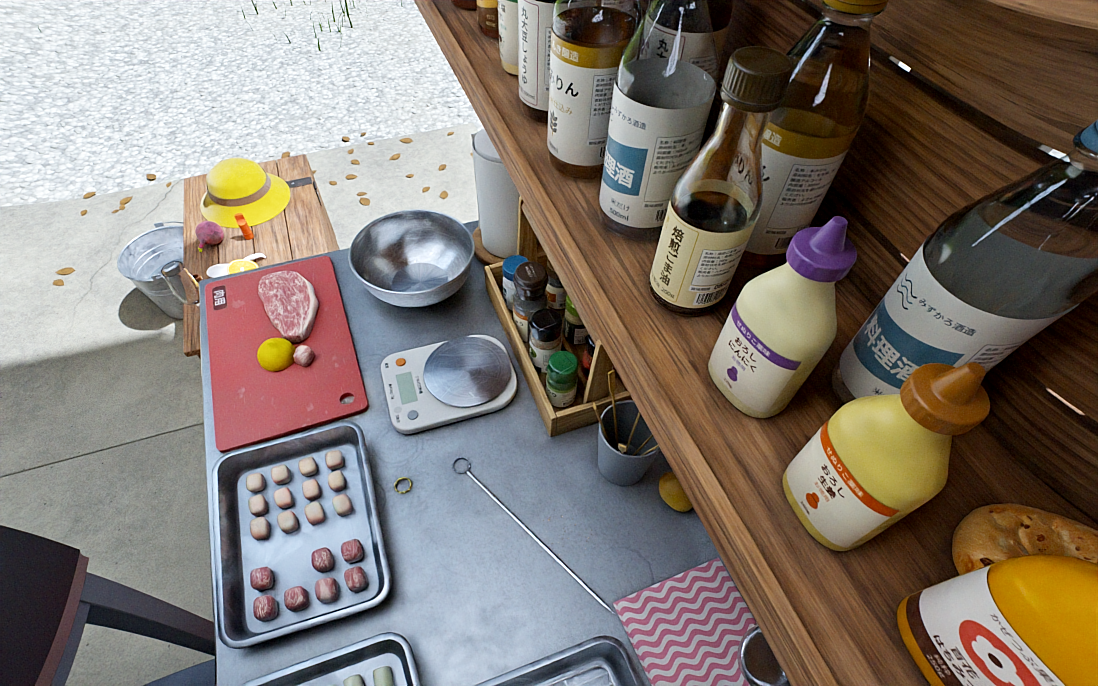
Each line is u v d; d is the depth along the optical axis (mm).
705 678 678
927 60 360
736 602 730
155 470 1731
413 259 1087
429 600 732
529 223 941
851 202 448
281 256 1698
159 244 2062
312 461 824
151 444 1783
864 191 433
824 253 288
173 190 2525
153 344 2017
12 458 1754
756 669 657
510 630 712
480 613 724
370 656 688
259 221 1781
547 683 674
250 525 767
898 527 341
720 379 389
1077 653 225
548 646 702
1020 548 310
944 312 295
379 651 690
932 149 371
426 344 977
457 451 857
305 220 1794
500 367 913
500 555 767
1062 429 348
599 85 458
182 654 1434
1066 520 319
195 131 2805
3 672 625
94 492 1686
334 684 670
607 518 799
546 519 797
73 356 1981
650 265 471
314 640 702
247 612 716
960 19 340
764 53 308
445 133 2799
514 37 606
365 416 892
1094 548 311
